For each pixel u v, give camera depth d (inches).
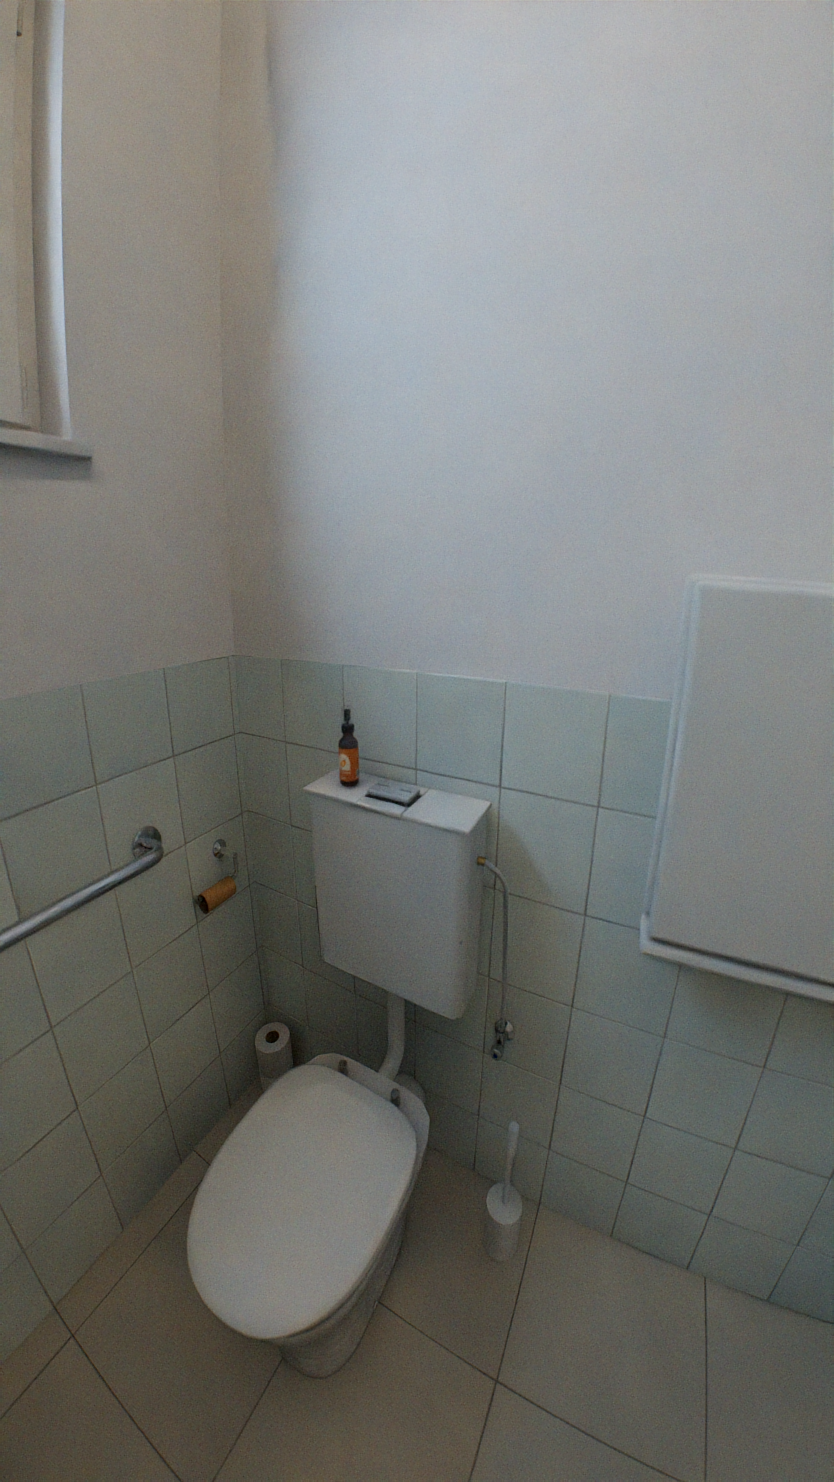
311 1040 56.62
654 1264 38.69
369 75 29.56
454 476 33.88
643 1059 35.89
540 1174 43.72
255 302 38.70
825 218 20.23
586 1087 39.02
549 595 32.52
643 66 22.20
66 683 33.23
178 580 41.43
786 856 24.70
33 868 31.83
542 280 28.04
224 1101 52.86
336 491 38.89
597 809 33.83
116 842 38.19
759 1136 32.26
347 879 39.50
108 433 33.42
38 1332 31.40
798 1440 25.45
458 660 36.88
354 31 29.15
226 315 40.50
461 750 38.11
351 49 29.61
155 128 31.40
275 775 49.18
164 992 43.98
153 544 38.59
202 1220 27.85
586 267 26.66
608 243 25.74
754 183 21.39
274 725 47.72
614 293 26.31
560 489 30.63
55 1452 24.87
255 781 50.95
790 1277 32.92
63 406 30.69
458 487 33.93
